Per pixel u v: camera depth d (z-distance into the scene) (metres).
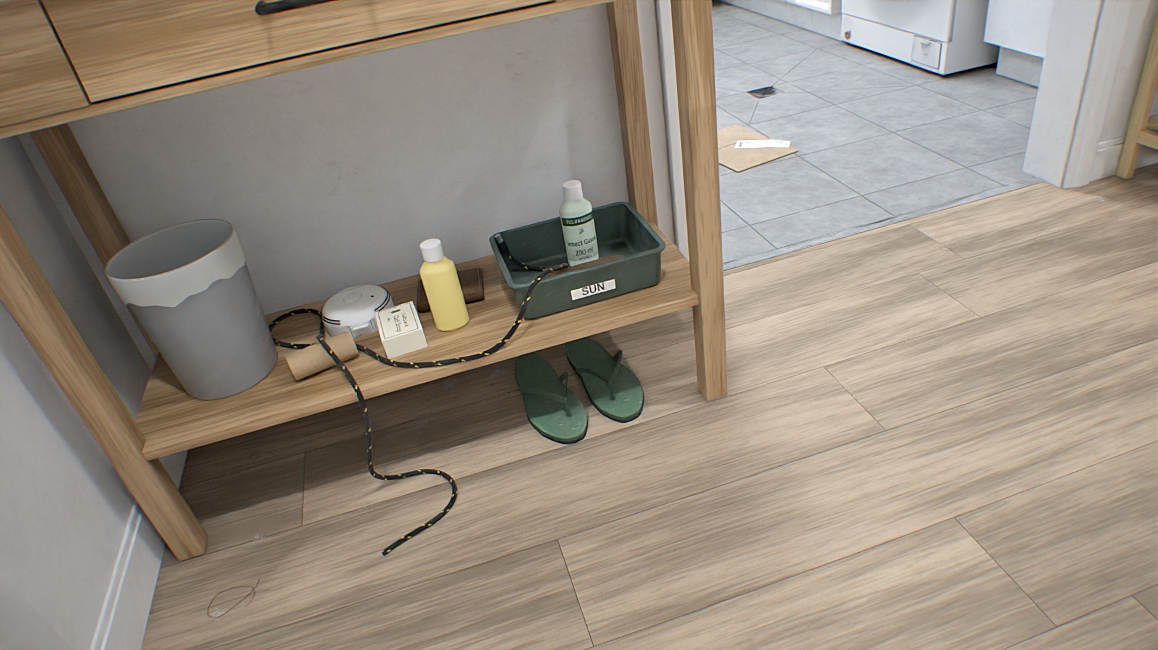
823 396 1.210
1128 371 1.152
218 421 1.039
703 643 0.881
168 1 0.742
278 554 1.094
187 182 1.151
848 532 0.982
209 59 0.780
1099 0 1.444
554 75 1.226
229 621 1.004
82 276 1.138
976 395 1.159
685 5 0.888
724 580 0.949
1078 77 1.543
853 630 0.866
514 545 1.046
